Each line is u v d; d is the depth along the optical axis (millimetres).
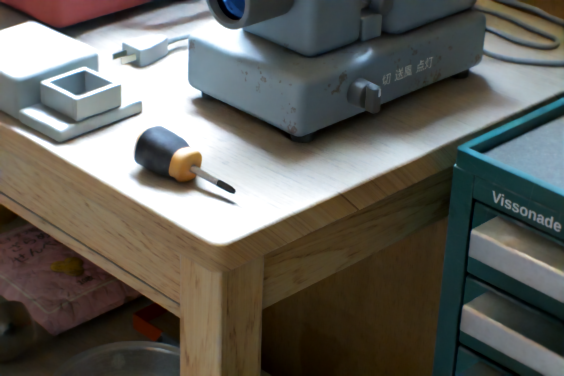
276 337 1921
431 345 1700
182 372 1124
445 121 1187
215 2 1124
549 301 1092
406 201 1212
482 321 1104
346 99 1148
